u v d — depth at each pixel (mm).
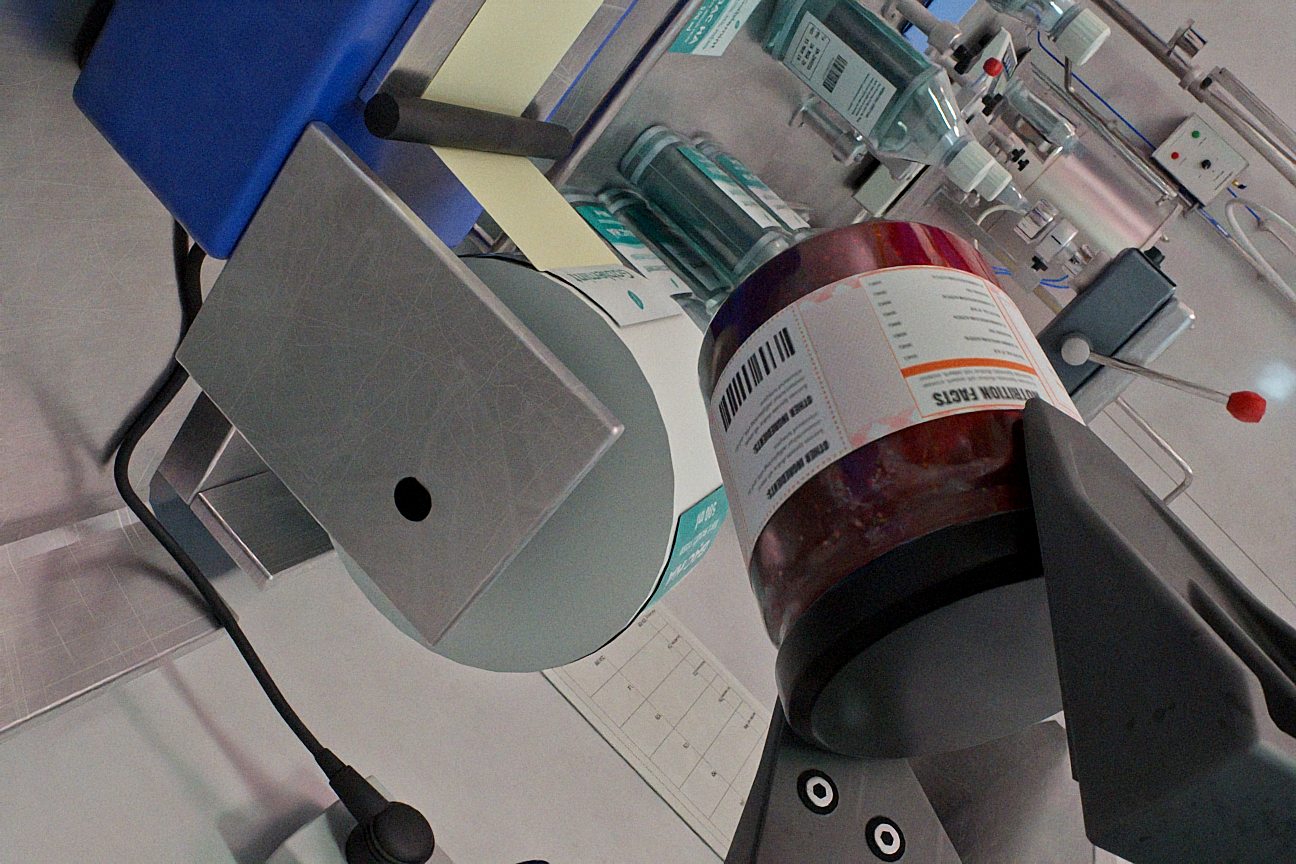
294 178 304
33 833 493
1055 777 913
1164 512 143
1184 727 89
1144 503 143
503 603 352
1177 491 3143
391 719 721
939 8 1100
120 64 315
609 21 380
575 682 886
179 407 563
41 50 316
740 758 964
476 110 340
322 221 303
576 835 757
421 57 308
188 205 315
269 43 292
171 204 318
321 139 298
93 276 423
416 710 744
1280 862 90
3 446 459
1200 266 3434
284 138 299
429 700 760
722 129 910
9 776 505
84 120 354
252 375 325
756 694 1074
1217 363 3477
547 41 357
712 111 856
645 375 316
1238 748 82
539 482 294
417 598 319
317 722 675
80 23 320
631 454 323
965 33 1336
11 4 293
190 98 307
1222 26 3246
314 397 318
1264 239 3339
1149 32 3186
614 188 824
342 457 318
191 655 644
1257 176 3306
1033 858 815
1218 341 3462
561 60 376
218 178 309
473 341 293
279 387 322
